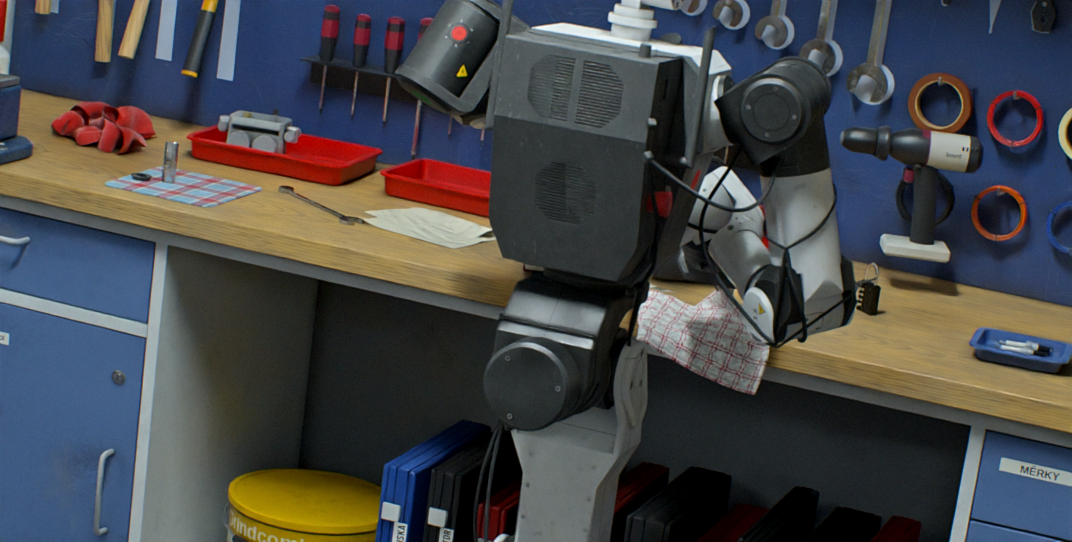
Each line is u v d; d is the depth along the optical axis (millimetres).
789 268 3341
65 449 4383
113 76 4887
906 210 4366
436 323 4764
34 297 4352
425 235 4217
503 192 3316
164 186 4319
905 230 4398
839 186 4426
